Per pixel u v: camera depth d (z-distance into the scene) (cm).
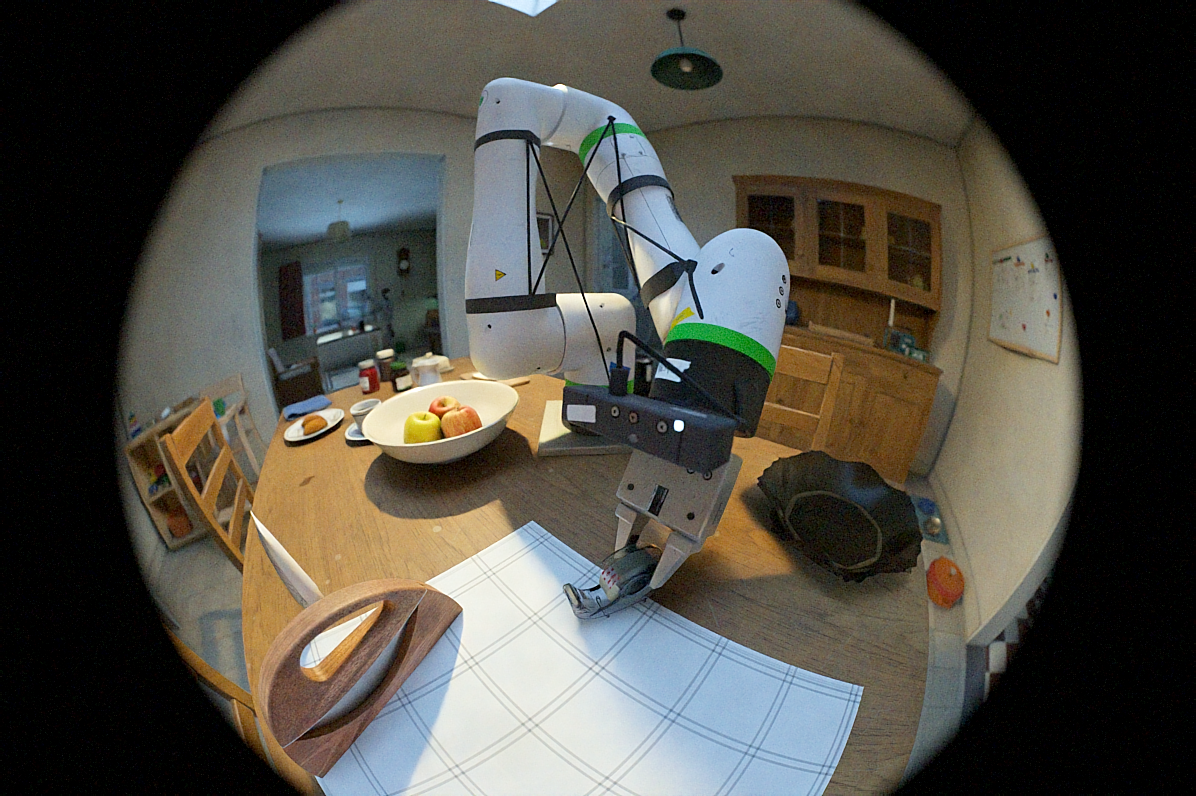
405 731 10.3
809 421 65.9
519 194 33.9
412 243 514.0
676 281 33.3
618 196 36.5
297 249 318.9
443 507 38.1
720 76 69.6
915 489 130.2
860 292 150.1
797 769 6.5
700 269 23.8
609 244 416.0
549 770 10.0
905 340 125.7
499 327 38.9
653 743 12.3
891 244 111.7
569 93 28.9
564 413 22.7
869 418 139.3
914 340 120.2
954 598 43.9
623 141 33.7
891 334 133.3
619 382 19.8
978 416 77.7
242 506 39.7
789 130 131.8
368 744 7.4
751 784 6.8
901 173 86.8
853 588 22.1
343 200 238.3
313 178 149.0
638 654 20.4
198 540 51.3
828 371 60.5
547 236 264.7
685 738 12.3
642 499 25.0
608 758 11.3
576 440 54.4
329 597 11.7
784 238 176.2
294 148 68.0
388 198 292.9
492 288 36.8
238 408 72.1
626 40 79.2
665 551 22.7
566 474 47.3
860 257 141.0
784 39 44.8
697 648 20.4
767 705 13.4
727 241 22.3
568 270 299.3
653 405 17.9
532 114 28.8
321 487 37.6
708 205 206.8
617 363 19.9
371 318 508.5
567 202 268.4
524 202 34.9
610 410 19.0
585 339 46.6
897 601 17.7
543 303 41.6
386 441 45.7
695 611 24.3
